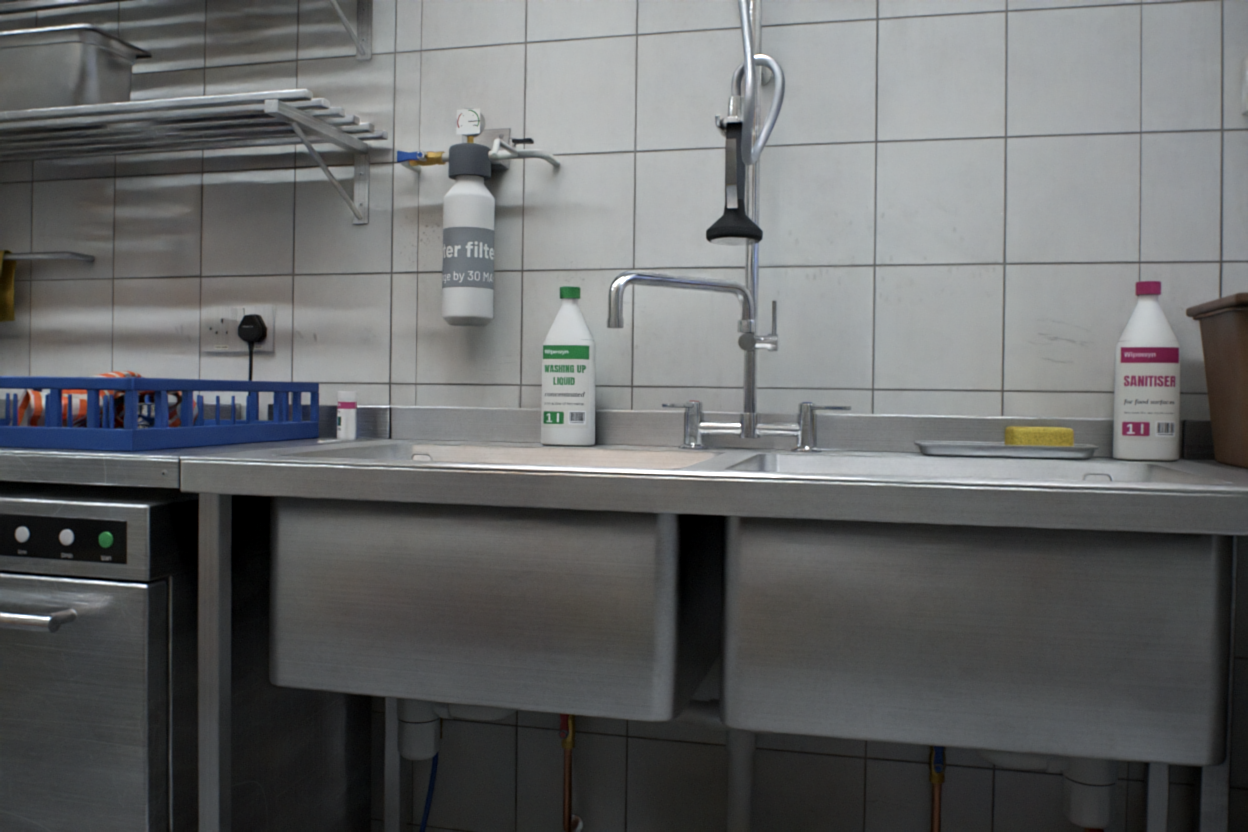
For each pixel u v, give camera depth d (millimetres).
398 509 1313
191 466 1306
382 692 1319
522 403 1835
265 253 1956
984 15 1646
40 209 2079
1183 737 1097
